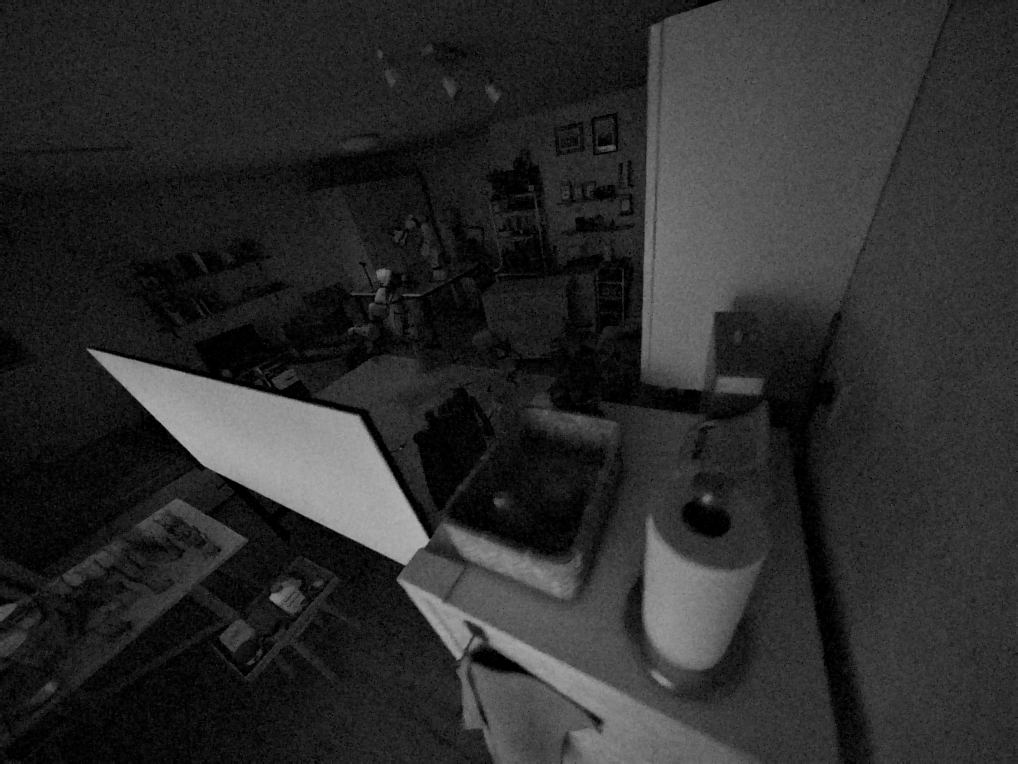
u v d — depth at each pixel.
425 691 1.583
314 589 1.582
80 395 3.018
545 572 0.454
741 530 0.298
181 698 1.712
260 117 1.730
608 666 0.422
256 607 1.565
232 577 2.127
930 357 0.340
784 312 0.630
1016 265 0.257
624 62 2.005
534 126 3.486
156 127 1.571
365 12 0.899
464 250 5.379
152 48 0.881
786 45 0.454
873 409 0.435
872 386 0.446
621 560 0.527
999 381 0.258
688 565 0.286
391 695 1.591
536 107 3.128
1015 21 0.292
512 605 0.498
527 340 3.651
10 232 2.622
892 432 0.386
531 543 0.567
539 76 1.961
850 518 0.454
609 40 1.530
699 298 0.679
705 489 0.281
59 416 2.933
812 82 0.463
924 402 0.339
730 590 0.290
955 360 0.306
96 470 2.595
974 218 0.307
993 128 0.300
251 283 4.029
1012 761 0.210
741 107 0.504
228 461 1.605
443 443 1.050
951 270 0.327
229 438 1.342
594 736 0.587
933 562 0.298
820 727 0.354
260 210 4.017
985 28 0.328
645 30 1.483
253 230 3.981
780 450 0.653
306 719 1.565
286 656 1.633
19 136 1.352
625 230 3.677
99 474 2.532
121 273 3.138
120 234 3.104
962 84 0.351
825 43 0.440
